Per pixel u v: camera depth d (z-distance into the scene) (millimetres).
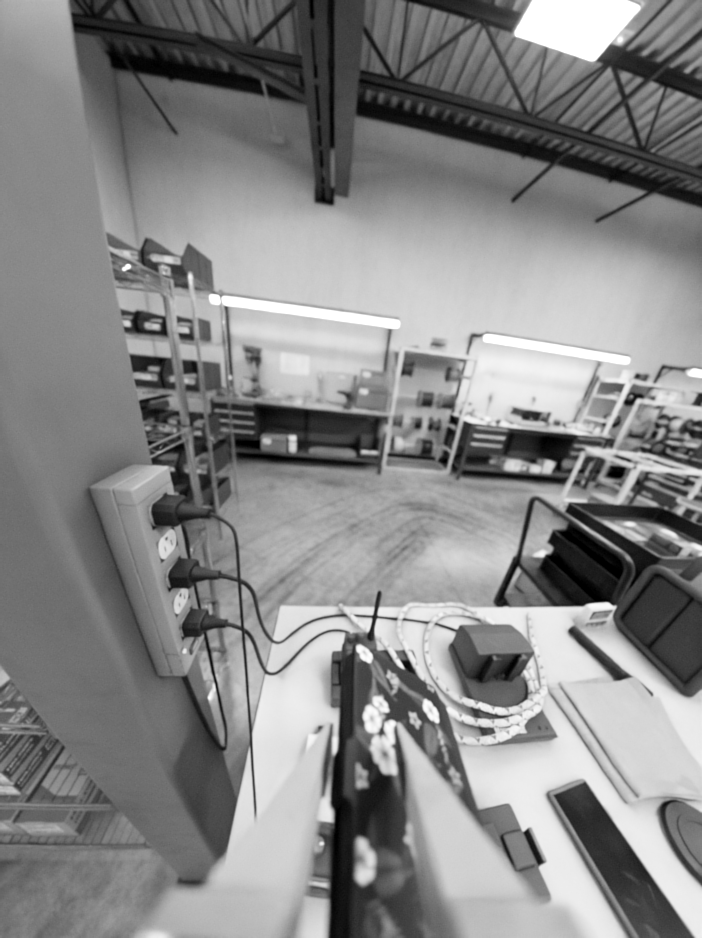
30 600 235
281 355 3841
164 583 299
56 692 294
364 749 134
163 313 3503
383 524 2650
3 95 147
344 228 3297
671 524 1328
